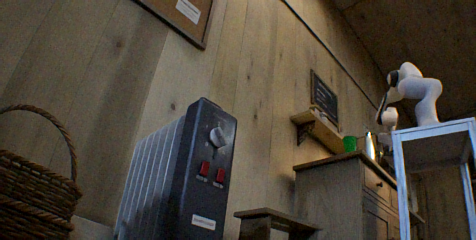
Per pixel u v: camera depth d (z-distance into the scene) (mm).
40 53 967
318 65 2636
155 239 716
